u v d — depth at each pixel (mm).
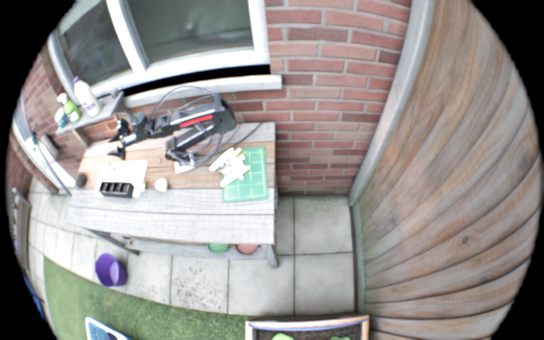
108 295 1529
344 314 1312
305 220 1793
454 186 555
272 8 627
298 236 1742
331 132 1217
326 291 1543
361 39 714
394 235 1021
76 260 1665
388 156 1102
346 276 1580
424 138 740
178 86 920
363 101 1005
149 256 1709
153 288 1586
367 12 600
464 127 476
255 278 1618
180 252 1497
